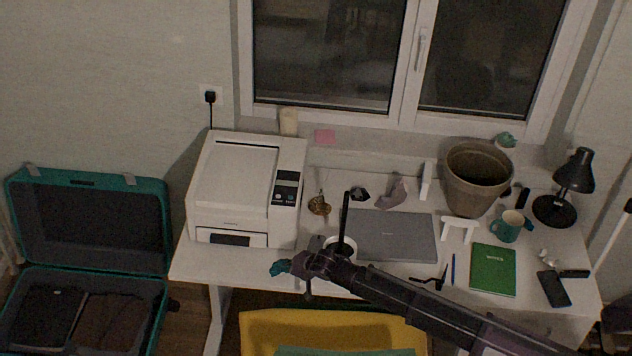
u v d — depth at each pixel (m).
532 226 2.244
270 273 2.013
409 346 2.114
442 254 2.126
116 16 2.042
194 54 2.125
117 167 2.519
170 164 2.486
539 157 2.375
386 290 1.620
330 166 2.431
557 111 2.310
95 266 2.697
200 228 2.035
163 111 2.304
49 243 2.767
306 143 2.203
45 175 2.477
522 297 2.009
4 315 2.512
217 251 2.071
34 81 2.249
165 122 2.340
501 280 2.042
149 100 2.274
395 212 2.228
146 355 2.416
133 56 2.147
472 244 2.169
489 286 2.020
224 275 1.999
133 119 2.341
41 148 2.477
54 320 2.573
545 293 2.021
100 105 2.305
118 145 2.436
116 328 2.514
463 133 2.421
